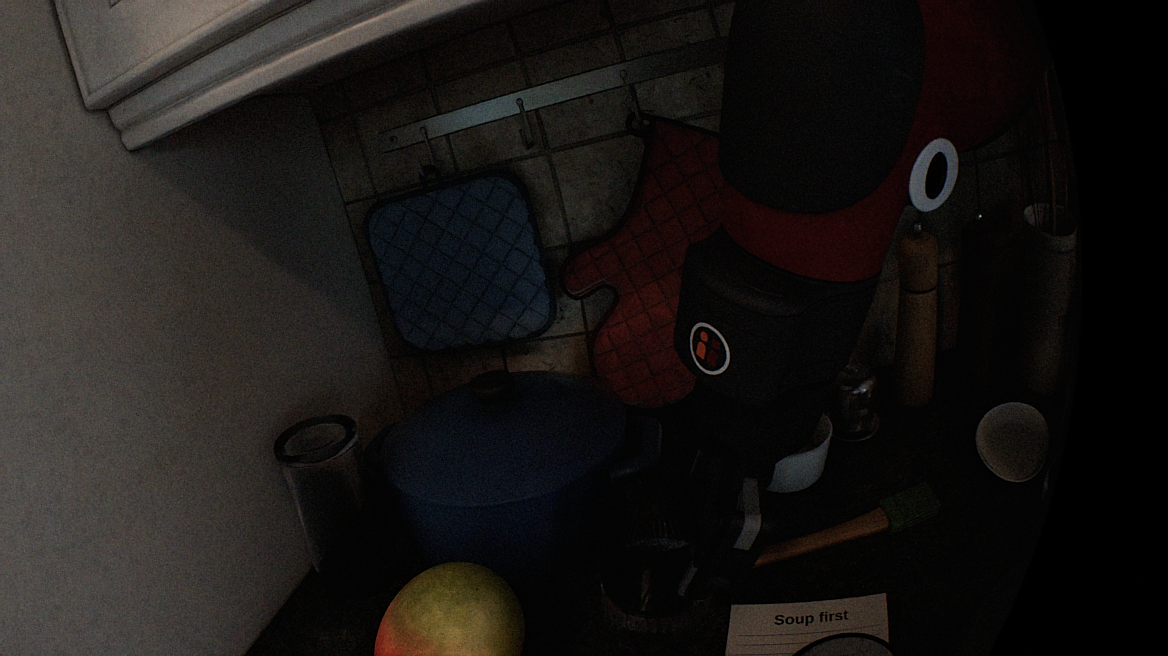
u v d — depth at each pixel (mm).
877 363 374
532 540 362
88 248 372
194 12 316
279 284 542
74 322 353
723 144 181
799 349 160
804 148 136
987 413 196
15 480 298
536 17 493
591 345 530
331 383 588
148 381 394
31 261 334
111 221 391
